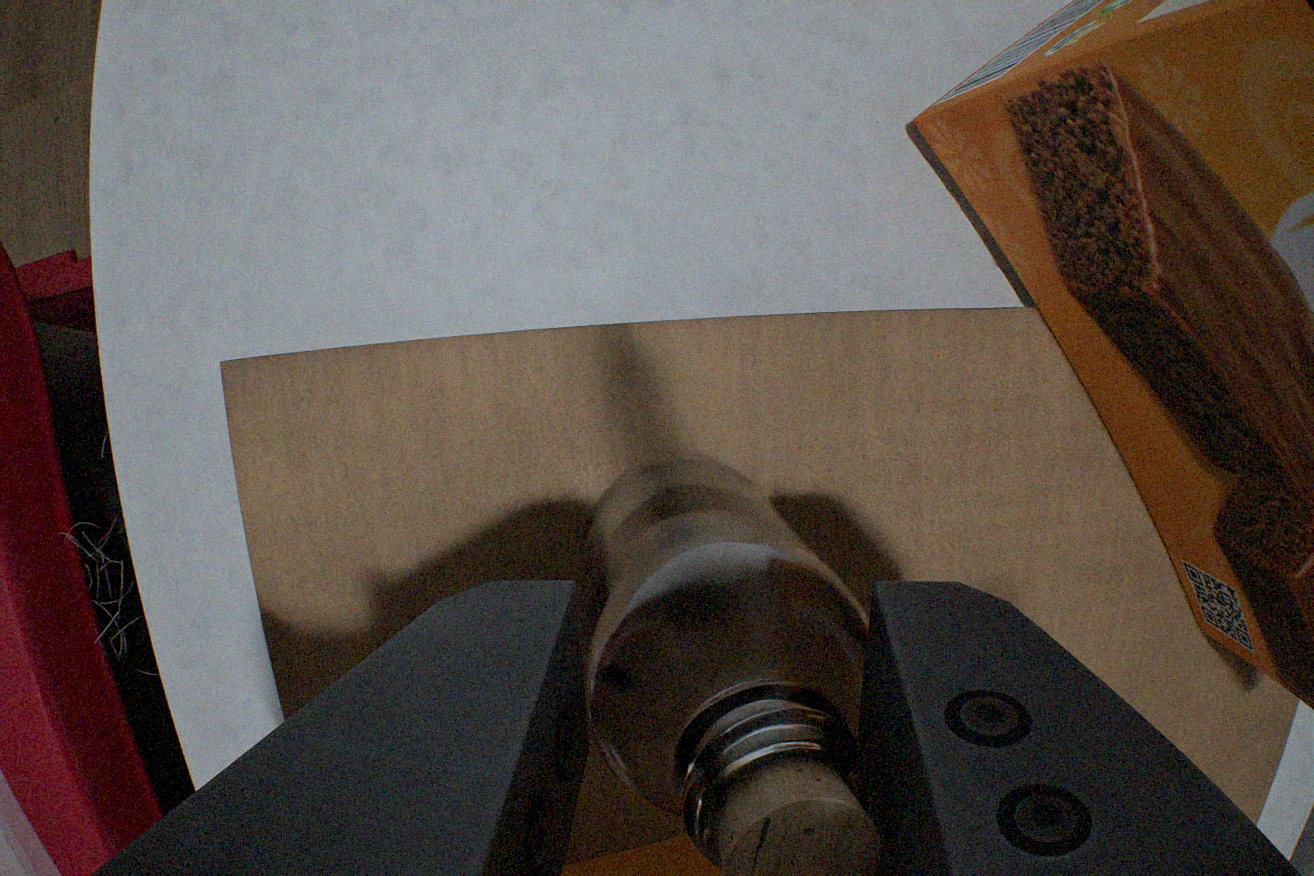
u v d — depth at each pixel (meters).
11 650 0.153
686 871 0.173
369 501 0.165
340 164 0.154
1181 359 0.122
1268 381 0.099
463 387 0.161
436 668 0.082
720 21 0.153
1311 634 0.122
